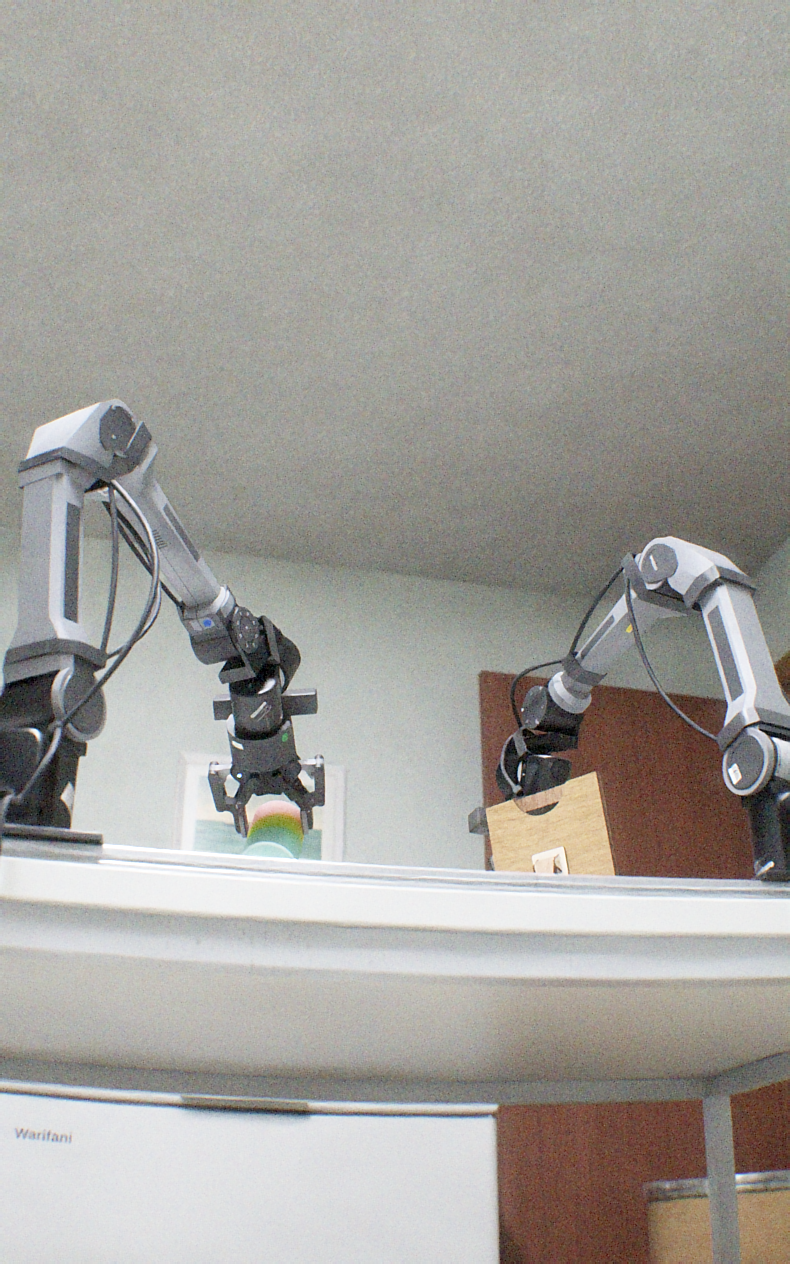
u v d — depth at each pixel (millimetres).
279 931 814
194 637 1195
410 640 3330
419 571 3421
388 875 855
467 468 2976
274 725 1245
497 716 3055
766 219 2205
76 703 892
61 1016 1211
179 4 1774
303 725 3118
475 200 2188
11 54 1838
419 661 3302
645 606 1259
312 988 1032
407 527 3216
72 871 793
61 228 2222
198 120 2000
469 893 848
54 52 1843
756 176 2106
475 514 3161
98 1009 1160
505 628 3428
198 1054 1438
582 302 2439
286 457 2930
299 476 3002
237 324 2496
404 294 2422
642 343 2551
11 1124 1885
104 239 2256
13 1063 1551
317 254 2315
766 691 1063
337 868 849
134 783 2922
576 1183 2497
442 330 2522
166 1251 1842
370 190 2164
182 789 2928
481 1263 1954
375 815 3040
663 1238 2134
